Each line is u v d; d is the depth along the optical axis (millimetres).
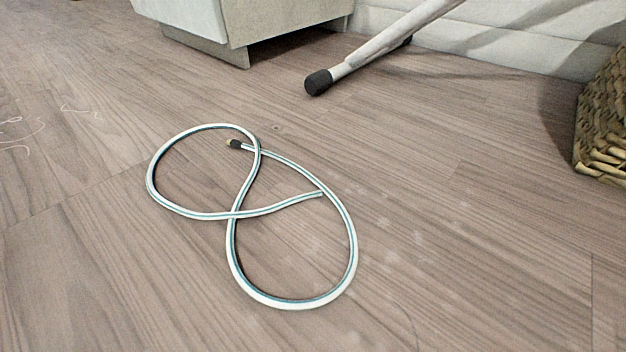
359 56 440
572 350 167
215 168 295
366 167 298
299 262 210
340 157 311
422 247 222
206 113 386
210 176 285
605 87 340
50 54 570
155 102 410
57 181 277
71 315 180
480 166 301
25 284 195
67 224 236
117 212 247
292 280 199
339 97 428
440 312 183
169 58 558
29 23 766
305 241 225
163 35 686
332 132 351
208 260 211
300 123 367
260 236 228
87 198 259
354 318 180
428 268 208
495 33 520
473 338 171
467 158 312
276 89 449
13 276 200
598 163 273
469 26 543
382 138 342
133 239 225
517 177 288
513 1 484
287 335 172
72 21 788
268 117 379
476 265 210
